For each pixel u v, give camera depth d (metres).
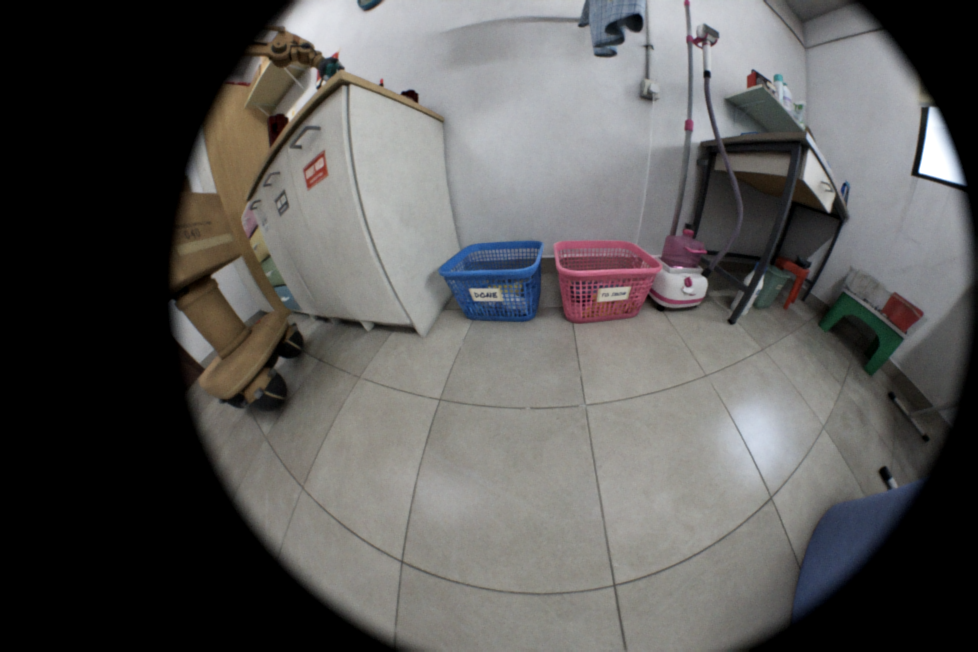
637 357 0.490
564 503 0.175
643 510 0.152
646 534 0.109
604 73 0.418
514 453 0.255
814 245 0.614
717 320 0.619
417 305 0.474
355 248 0.261
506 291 0.734
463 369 0.420
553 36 0.290
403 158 0.320
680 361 0.464
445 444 0.236
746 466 0.161
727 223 0.868
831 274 0.484
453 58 0.274
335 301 0.328
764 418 0.239
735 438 0.228
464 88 0.383
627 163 0.671
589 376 0.438
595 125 0.566
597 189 0.735
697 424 0.289
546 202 0.747
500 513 0.143
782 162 0.269
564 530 0.129
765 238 0.953
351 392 0.233
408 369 0.374
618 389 0.402
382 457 0.148
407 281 0.428
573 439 0.293
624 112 0.531
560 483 0.210
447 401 0.328
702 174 0.696
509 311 0.618
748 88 0.271
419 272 0.490
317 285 0.270
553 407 0.359
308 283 0.250
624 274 0.497
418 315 0.475
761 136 0.282
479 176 0.633
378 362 0.357
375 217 0.275
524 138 0.572
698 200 0.737
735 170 0.488
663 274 0.637
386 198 0.300
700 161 0.645
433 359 0.428
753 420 0.248
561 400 0.376
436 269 0.597
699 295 0.619
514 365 0.456
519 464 0.236
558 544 0.104
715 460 0.202
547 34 0.281
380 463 0.134
